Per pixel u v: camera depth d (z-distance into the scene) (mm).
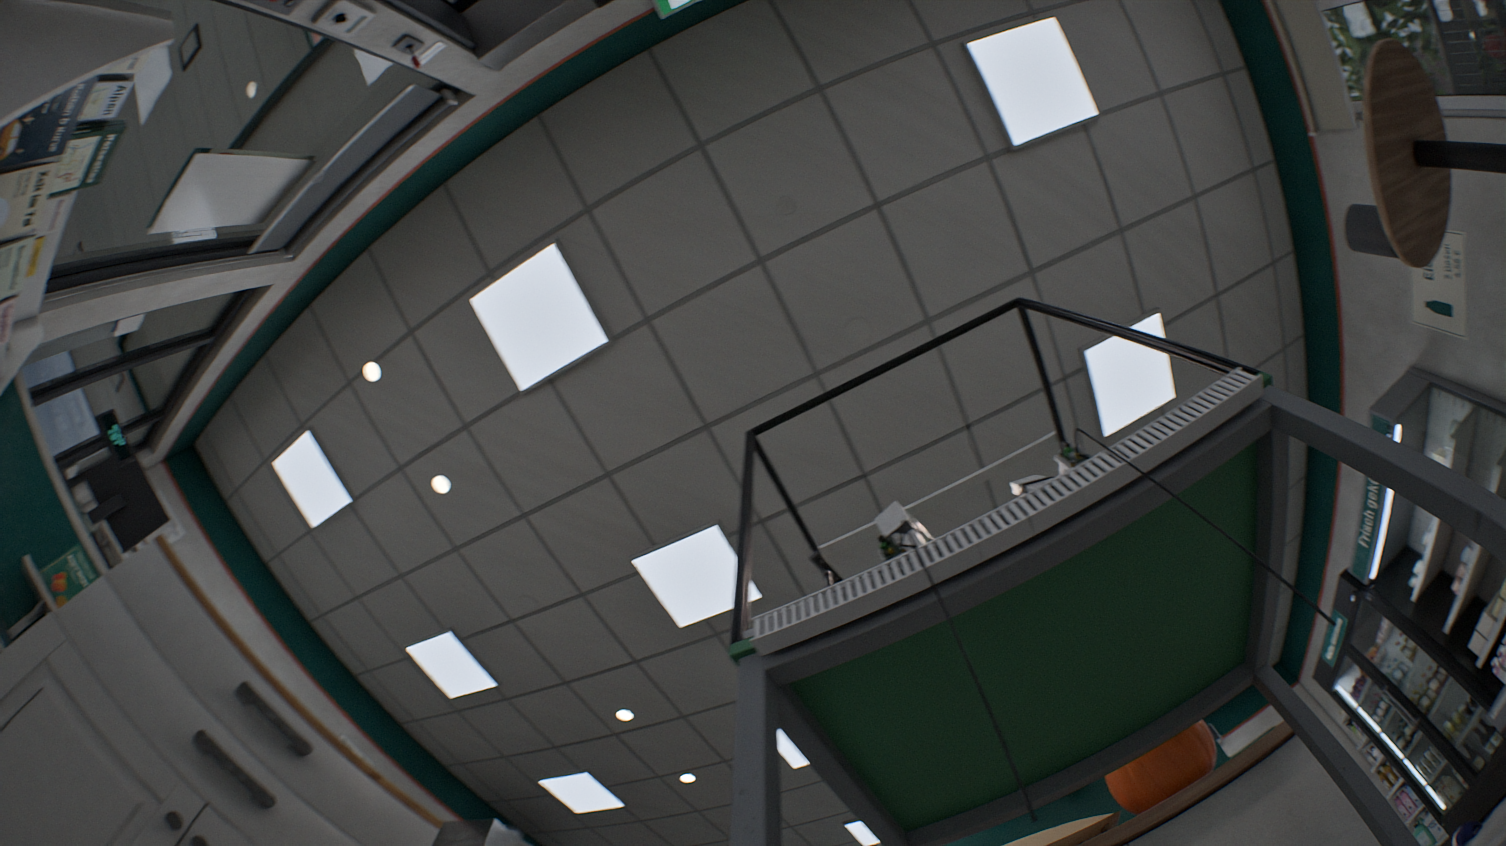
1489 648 773
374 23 960
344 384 2657
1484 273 865
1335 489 2482
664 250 2431
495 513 2913
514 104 1956
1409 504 1627
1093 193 2280
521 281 2435
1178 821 618
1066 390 2629
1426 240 597
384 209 2111
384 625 3275
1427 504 254
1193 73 1993
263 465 2858
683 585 2997
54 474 646
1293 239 2239
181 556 2407
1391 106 506
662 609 3112
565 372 2630
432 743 3753
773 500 2853
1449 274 1105
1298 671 3185
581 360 2610
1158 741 708
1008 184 2292
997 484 2816
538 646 3252
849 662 658
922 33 2060
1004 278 2446
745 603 755
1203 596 638
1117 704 712
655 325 2550
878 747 722
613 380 2643
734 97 2191
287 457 2782
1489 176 649
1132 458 533
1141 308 2465
